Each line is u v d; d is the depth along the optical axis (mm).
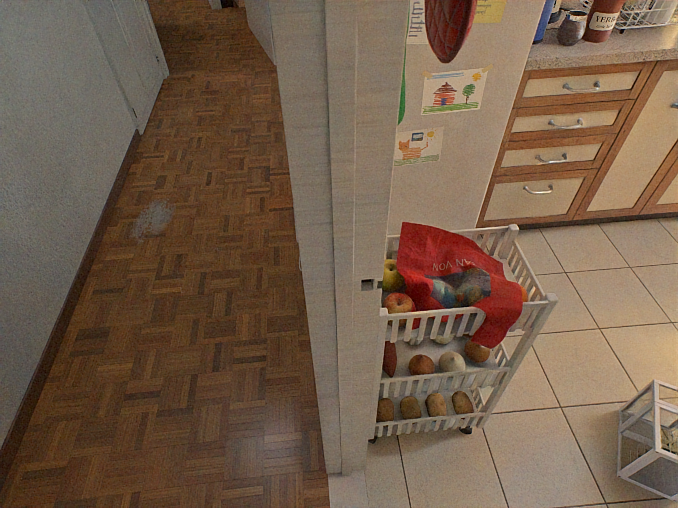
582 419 1532
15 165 1610
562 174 1855
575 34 1463
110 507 1373
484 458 1448
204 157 2650
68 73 2028
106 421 1555
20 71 1690
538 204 1981
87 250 2033
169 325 1825
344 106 459
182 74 3414
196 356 1723
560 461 1440
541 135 1698
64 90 1980
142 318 1852
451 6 418
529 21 1329
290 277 1991
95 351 1748
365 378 952
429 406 1446
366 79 452
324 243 626
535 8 1304
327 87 445
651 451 1253
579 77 1542
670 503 1359
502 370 1149
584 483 1396
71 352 1747
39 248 1704
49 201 1793
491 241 2126
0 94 1569
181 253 2106
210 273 2016
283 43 418
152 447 1491
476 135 1608
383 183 556
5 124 1579
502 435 1498
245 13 4294
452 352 1236
